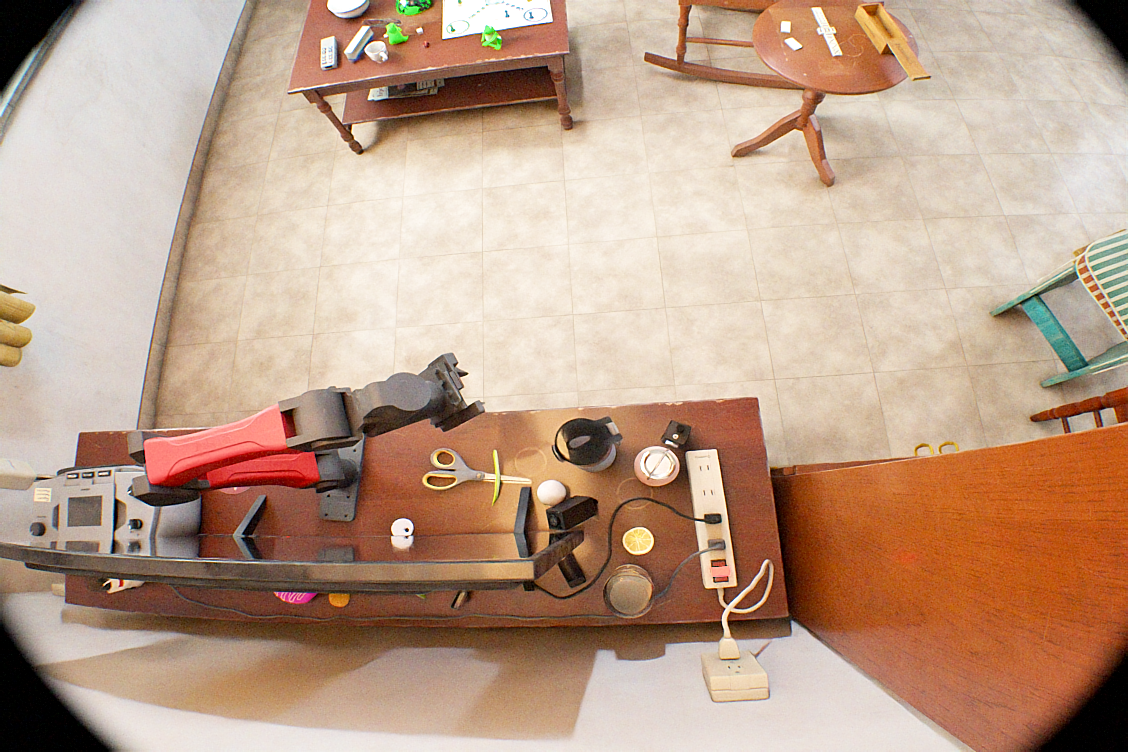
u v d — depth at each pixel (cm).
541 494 94.2
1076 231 175.6
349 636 104.9
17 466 112.1
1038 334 166.5
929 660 50.2
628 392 175.0
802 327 175.6
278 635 104.4
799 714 57.9
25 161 140.3
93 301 167.9
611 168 201.4
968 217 181.3
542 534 83.8
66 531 93.1
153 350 192.2
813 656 79.3
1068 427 143.7
